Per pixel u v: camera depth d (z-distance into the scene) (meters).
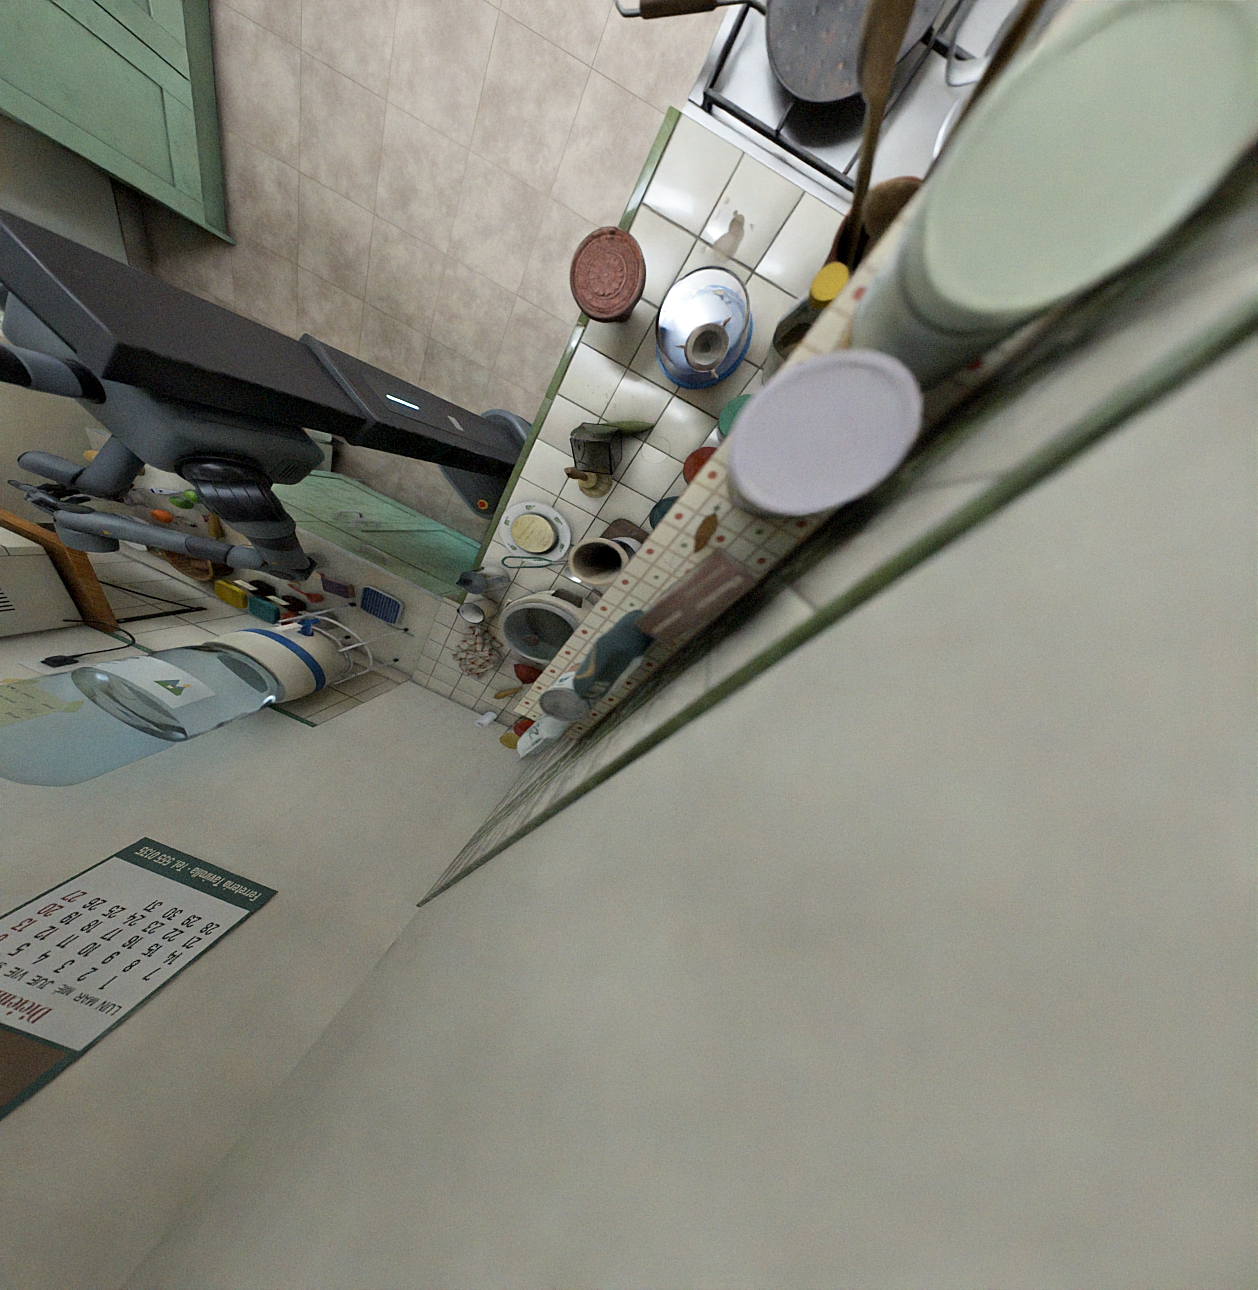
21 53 0.866
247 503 0.636
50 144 1.136
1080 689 0.076
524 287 1.212
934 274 0.158
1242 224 0.143
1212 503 0.083
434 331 1.345
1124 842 0.056
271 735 0.931
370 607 1.128
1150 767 0.060
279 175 1.188
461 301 1.273
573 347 0.623
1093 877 0.056
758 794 0.137
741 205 0.490
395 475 1.723
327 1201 0.170
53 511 0.708
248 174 1.204
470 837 0.942
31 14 0.847
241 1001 0.572
